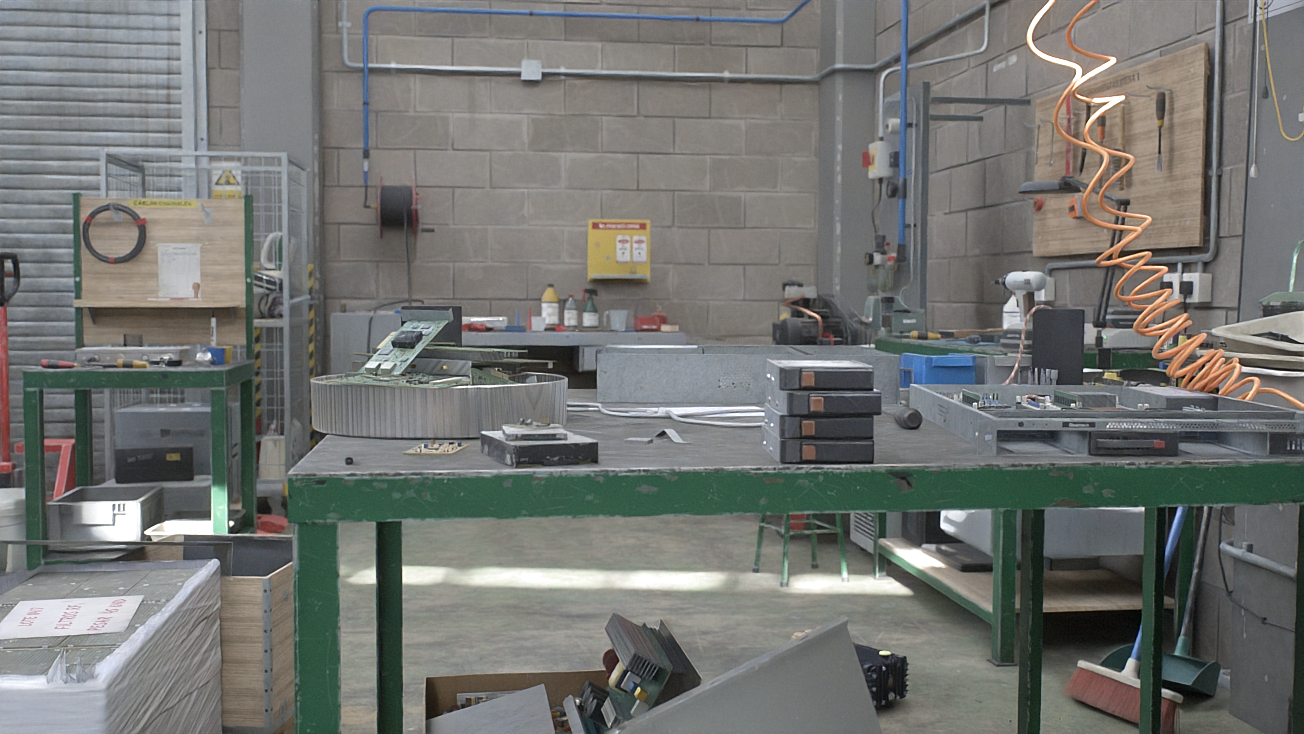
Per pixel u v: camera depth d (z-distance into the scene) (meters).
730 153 7.239
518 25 7.045
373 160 6.983
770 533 5.792
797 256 7.325
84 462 4.841
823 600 4.528
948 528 4.107
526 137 7.088
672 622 4.215
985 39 5.336
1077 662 3.776
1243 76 3.613
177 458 5.175
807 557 5.267
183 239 4.869
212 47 6.840
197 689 2.545
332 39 6.921
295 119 6.713
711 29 7.188
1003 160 5.262
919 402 2.138
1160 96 3.908
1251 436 1.634
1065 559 4.302
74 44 6.686
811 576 4.912
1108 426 1.653
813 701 1.430
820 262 7.243
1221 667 3.728
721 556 5.280
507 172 7.080
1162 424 1.663
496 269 7.102
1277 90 3.111
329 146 6.949
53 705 1.888
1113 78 4.279
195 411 5.392
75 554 4.400
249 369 4.828
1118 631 4.127
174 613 2.349
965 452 1.629
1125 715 3.215
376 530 2.586
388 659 2.648
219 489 4.377
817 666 1.431
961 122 5.708
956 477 1.519
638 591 4.652
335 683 1.440
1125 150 4.202
